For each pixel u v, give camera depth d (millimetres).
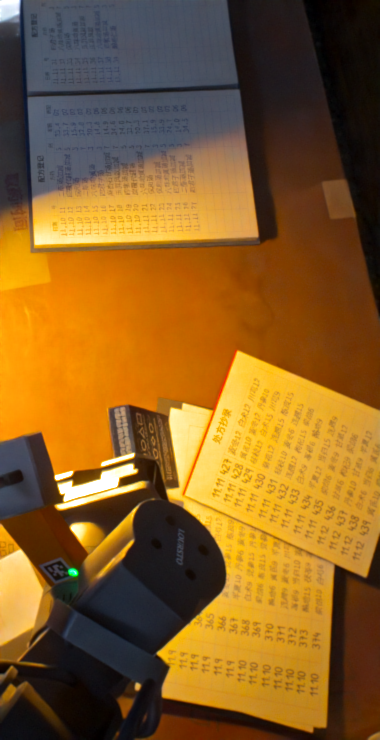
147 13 1116
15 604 901
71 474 610
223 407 966
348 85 2097
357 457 948
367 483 940
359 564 915
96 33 1108
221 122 1067
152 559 451
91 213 1033
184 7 1118
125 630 449
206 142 1059
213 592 454
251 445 953
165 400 977
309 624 902
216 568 469
